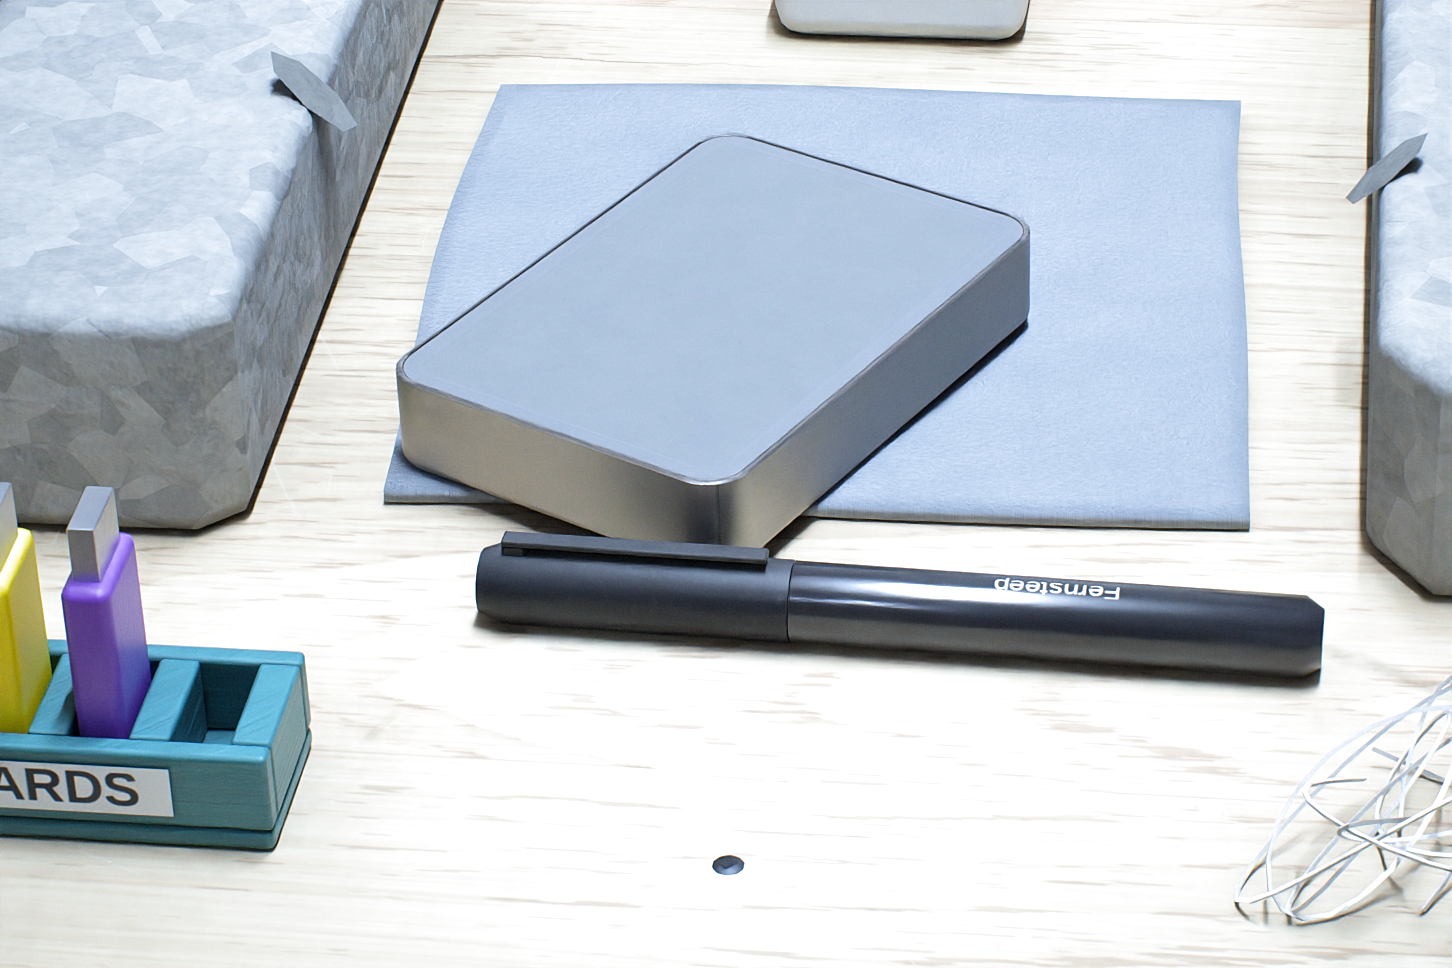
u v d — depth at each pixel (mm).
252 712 664
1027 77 873
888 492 738
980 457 747
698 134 850
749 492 713
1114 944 638
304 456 759
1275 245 813
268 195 753
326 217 795
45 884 658
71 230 742
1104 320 786
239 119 775
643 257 772
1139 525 731
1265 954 635
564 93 866
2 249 737
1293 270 804
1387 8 803
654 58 885
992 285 767
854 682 697
